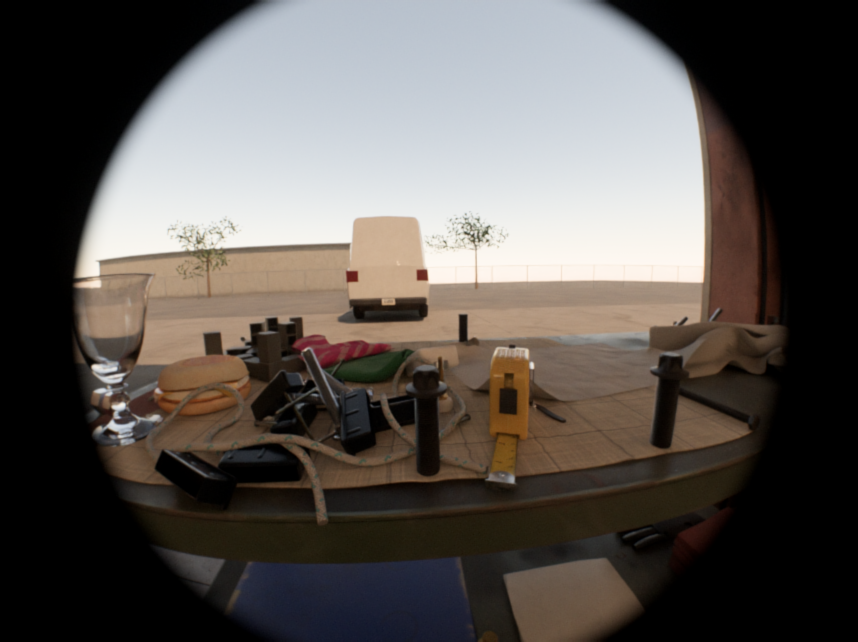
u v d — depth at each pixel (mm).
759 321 992
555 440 242
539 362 460
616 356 491
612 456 212
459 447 235
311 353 240
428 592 466
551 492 183
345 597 454
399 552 173
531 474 201
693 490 186
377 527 169
